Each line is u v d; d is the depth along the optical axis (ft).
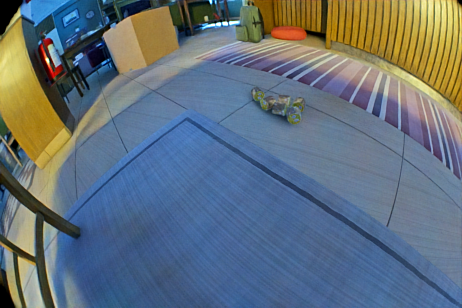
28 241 0.917
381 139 1.531
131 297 0.812
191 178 1.483
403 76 2.676
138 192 1.442
